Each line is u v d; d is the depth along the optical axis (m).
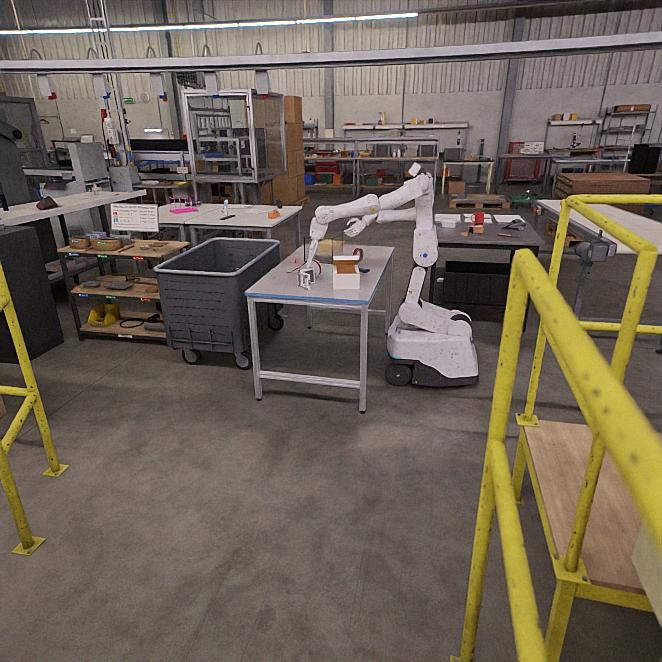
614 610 1.849
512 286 1.097
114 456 2.711
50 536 2.203
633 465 0.414
